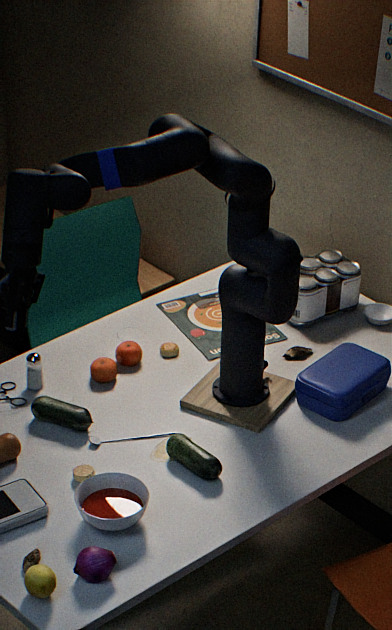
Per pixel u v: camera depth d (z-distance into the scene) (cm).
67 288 367.6
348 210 344.1
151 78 374.8
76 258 365.4
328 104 332.4
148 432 300.9
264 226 282.3
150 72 373.9
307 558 383.4
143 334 330.2
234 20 341.7
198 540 275.2
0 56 418.9
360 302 348.0
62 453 293.3
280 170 355.0
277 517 284.4
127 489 280.7
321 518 396.8
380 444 303.3
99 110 397.8
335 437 304.1
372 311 343.1
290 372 322.0
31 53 409.3
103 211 365.7
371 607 304.3
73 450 294.3
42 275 262.3
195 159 262.5
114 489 280.8
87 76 394.7
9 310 257.1
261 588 373.0
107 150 259.4
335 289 334.8
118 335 329.2
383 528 388.2
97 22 380.4
